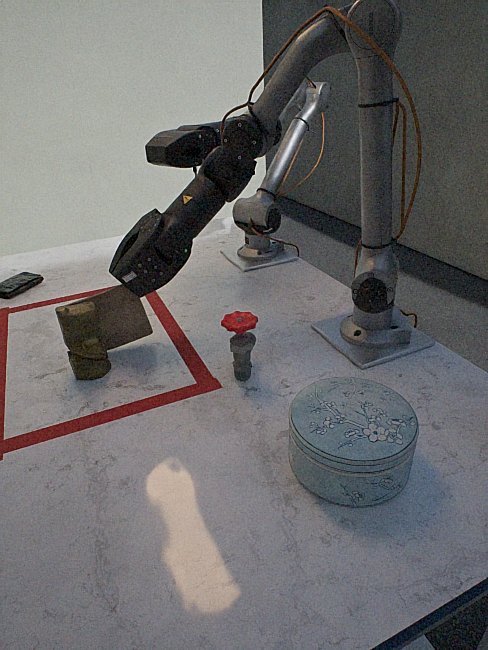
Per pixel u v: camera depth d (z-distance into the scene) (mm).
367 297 663
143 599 391
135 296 722
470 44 2588
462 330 2382
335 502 467
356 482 445
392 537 433
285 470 514
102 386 674
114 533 451
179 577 408
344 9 555
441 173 3024
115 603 389
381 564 409
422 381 647
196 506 476
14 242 2424
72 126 2294
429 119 3002
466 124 2752
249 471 515
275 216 1031
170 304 910
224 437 566
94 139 2365
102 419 607
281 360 713
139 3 2175
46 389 674
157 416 608
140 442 565
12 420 614
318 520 454
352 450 441
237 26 2411
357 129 3700
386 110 576
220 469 520
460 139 2819
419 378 654
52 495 497
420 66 2957
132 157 2487
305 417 485
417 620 365
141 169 2537
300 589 393
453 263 3123
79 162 2384
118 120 2373
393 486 459
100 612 383
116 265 684
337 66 3730
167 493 493
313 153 4384
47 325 856
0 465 540
